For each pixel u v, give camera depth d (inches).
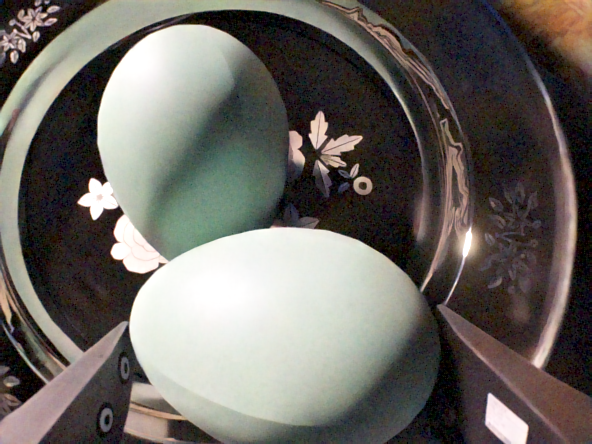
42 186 6.49
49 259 6.17
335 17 6.99
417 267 6.07
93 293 6.09
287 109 7.00
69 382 3.23
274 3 7.17
